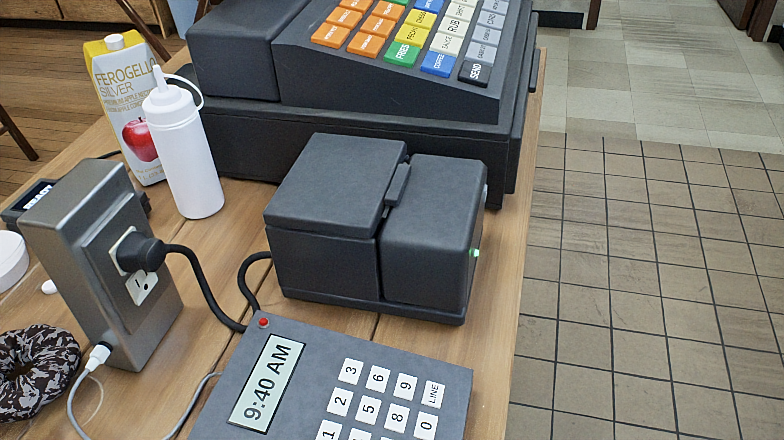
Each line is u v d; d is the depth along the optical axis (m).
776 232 2.006
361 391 0.475
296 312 0.600
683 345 1.667
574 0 3.295
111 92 0.681
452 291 0.536
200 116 0.721
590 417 1.511
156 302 0.552
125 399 0.528
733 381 1.568
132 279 0.507
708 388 1.556
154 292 0.546
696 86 2.816
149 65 0.690
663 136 2.494
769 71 2.905
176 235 0.701
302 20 0.692
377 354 0.503
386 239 0.519
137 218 0.508
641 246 1.987
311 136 0.634
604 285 1.860
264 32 0.647
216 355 0.562
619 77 2.917
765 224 2.040
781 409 1.495
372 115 0.669
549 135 2.539
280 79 0.673
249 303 0.614
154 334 0.564
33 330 0.557
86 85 3.141
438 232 0.517
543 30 3.397
